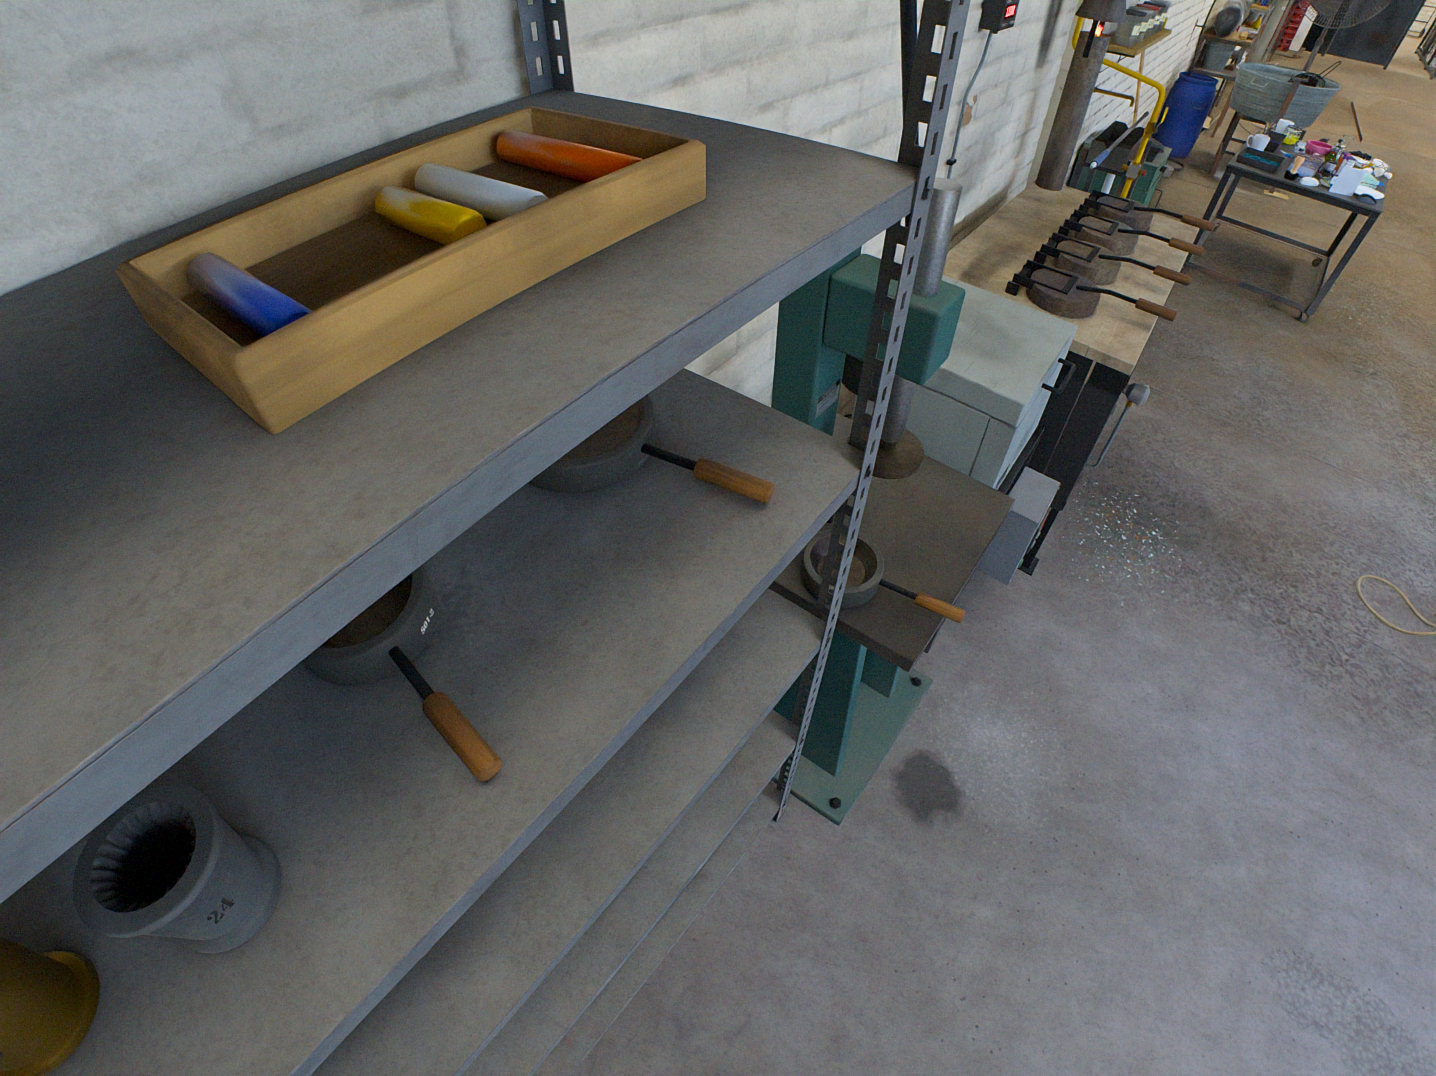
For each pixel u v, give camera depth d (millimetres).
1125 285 1918
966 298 1669
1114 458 2666
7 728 210
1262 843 1623
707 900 1489
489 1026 707
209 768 545
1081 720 1893
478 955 759
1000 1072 1322
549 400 330
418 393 337
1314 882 1546
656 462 802
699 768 926
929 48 490
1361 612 2124
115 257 478
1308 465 2651
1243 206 4712
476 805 532
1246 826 1656
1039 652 2054
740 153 574
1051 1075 1312
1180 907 1531
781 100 1161
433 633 644
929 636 1160
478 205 436
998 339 1541
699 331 391
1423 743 1787
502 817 526
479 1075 957
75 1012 403
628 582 686
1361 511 2463
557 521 741
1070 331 1576
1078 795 1742
